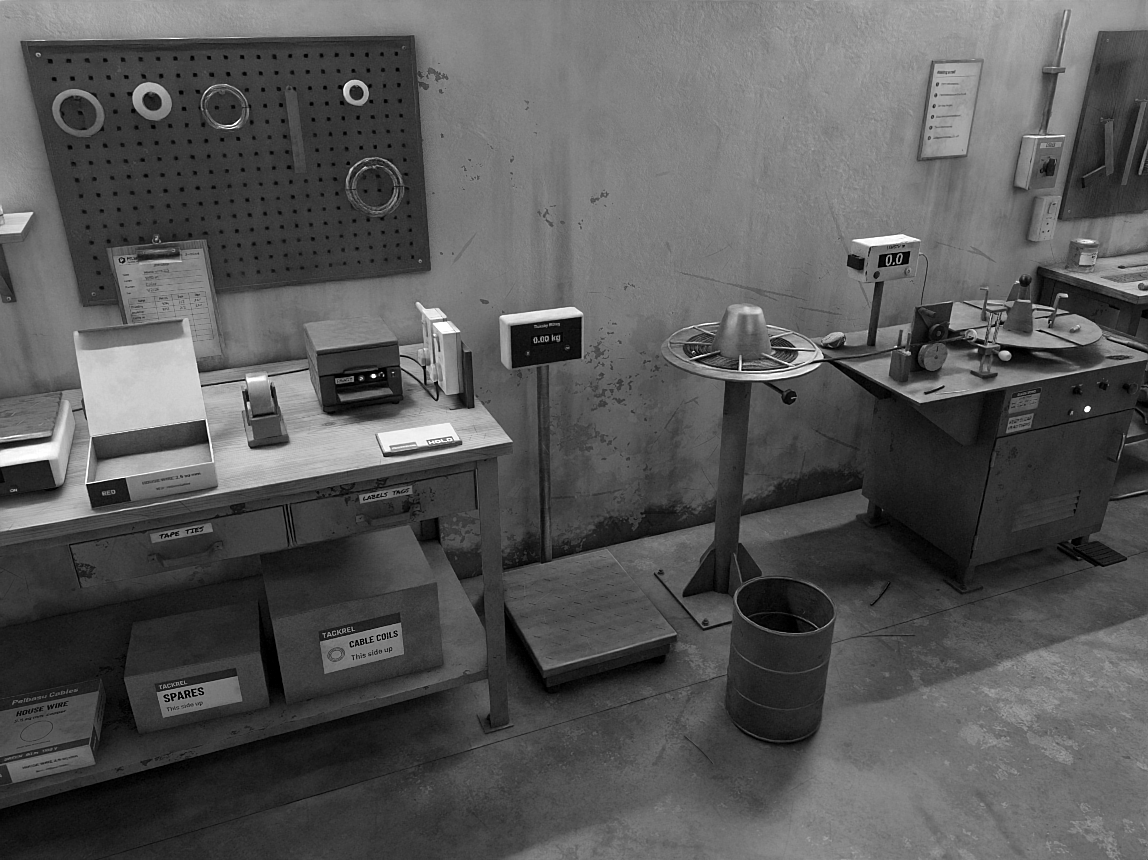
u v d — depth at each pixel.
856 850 2.111
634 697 2.580
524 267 2.756
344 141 2.402
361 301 2.606
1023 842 2.130
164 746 2.141
